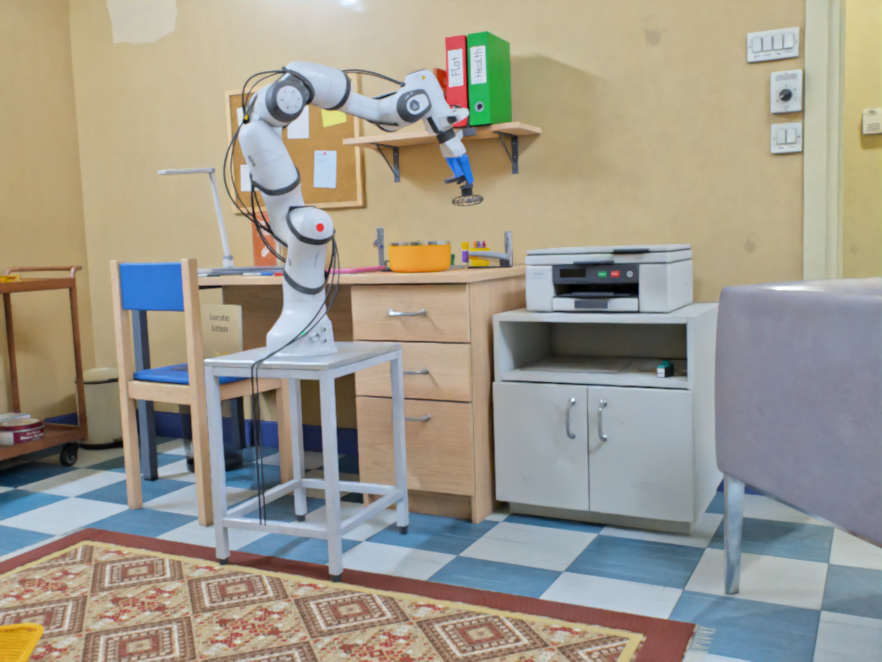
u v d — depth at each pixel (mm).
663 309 2418
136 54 3772
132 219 3889
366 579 2172
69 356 3967
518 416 2563
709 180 2736
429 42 3127
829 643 1765
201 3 3579
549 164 2970
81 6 3890
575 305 2495
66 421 3944
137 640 1882
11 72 3680
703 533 2431
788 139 2599
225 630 1915
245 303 3454
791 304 1703
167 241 3808
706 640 1796
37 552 2454
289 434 2928
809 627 1838
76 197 3987
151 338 3915
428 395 2581
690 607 1956
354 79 3265
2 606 2089
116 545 2494
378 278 2593
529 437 2555
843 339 1557
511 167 3035
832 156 2565
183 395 2643
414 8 3139
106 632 1927
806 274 2624
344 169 3336
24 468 3439
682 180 2774
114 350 4032
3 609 2072
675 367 2561
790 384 1704
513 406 2567
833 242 2589
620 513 2452
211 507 2654
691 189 2764
